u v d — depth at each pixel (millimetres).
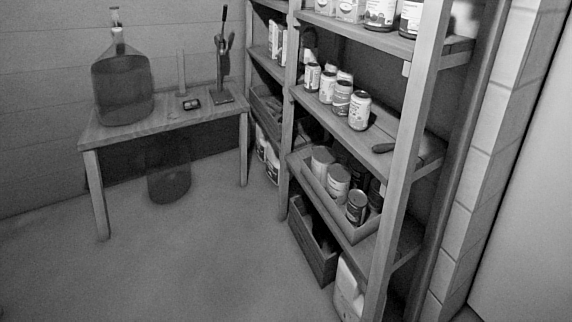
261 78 1702
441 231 774
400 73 895
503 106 628
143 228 1187
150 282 988
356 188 953
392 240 613
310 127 1322
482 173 682
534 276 769
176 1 1317
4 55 1046
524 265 789
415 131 528
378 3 658
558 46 686
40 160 1203
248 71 1591
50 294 936
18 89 1096
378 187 882
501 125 641
